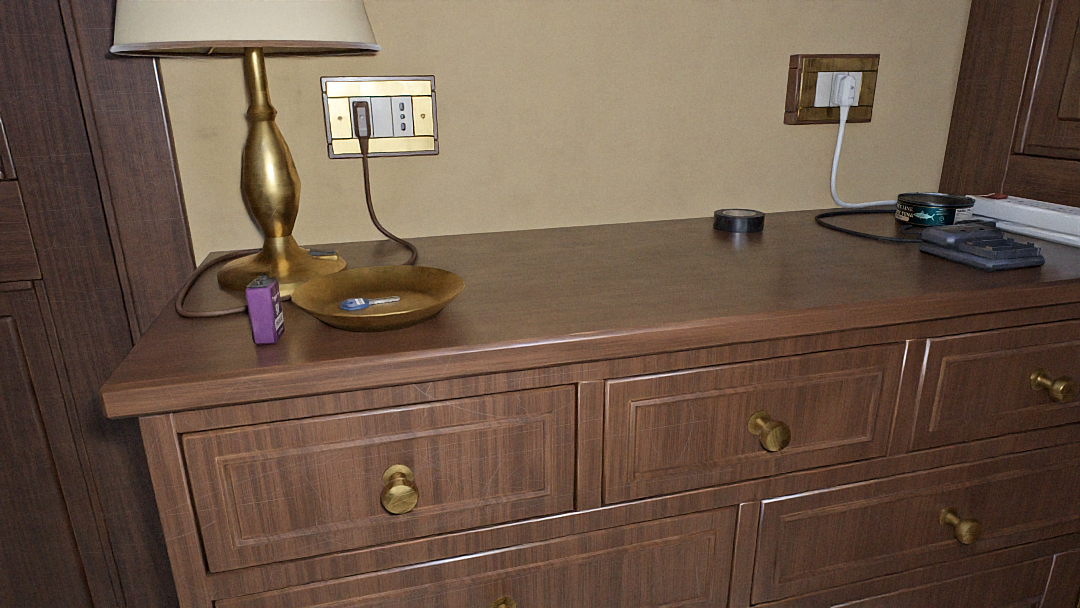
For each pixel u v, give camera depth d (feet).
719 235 2.686
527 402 1.742
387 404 1.644
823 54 2.922
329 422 1.619
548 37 2.671
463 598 1.879
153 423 1.513
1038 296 2.026
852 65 2.958
